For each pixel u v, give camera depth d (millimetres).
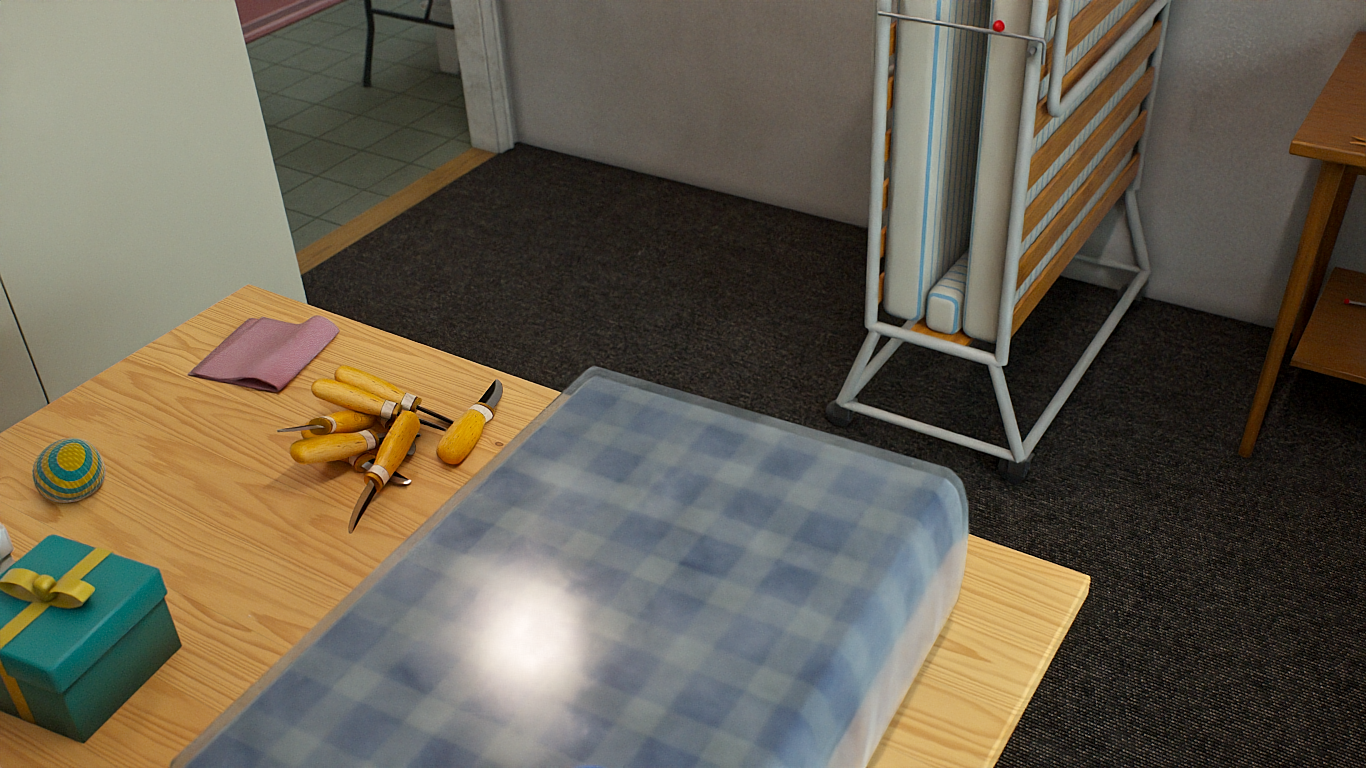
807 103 3621
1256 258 3173
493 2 3969
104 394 1680
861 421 3004
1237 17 2919
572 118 4102
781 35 3556
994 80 2368
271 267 2754
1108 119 2813
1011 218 2455
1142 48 2882
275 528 1458
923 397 3068
